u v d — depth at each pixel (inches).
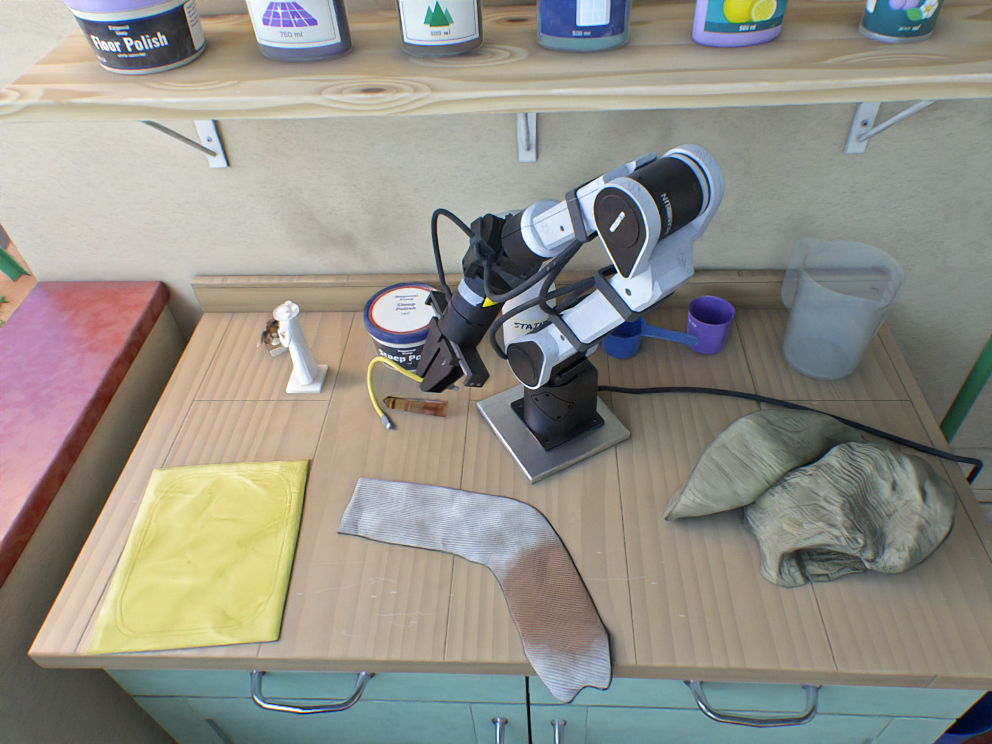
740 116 35.24
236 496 34.53
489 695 34.33
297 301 43.58
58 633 30.19
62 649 29.69
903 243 39.95
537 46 28.67
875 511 30.04
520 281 32.00
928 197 37.92
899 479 30.03
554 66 27.25
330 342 42.14
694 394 37.90
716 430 36.12
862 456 30.34
